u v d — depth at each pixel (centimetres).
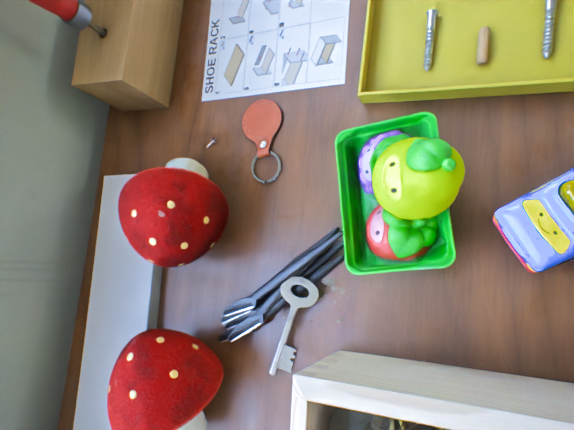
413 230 28.7
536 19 32.0
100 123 52.0
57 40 46.3
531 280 29.9
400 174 24.8
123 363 32.9
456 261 32.1
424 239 28.6
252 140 40.9
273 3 42.6
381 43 36.9
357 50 38.0
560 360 28.6
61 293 48.3
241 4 44.2
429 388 24.1
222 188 42.0
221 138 42.9
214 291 40.6
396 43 36.3
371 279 34.5
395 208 25.9
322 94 38.9
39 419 46.8
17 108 42.7
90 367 43.7
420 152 23.4
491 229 31.4
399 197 25.2
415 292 33.0
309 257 34.2
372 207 31.5
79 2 38.4
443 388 24.3
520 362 29.5
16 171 42.9
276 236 38.7
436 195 23.9
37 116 44.6
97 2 43.2
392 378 25.9
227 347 39.2
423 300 32.7
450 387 24.7
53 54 46.0
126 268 43.6
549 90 30.7
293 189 38.7
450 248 27.9
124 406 31.8
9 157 42.2
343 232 31.0
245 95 42.4
